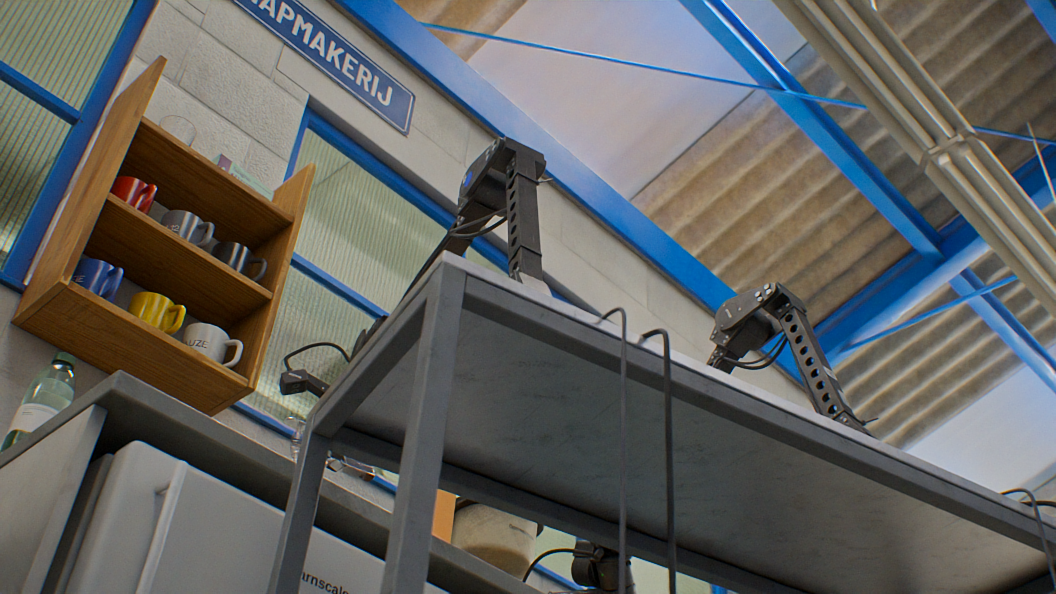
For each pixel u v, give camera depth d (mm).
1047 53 5021
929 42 4853
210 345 1962
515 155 1640
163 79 2336
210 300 2078
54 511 1158
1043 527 1373
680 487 1364
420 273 1802
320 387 1859
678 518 1423
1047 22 4677
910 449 6641
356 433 1303
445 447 1325
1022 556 1448
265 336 2011
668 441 1050
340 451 1297
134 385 1247
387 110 2875
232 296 2065
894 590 1542
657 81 4849
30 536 1165
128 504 1183
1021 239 4013
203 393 1959
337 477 2228
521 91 4652
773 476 1333
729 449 1293
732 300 1917
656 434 1278
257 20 2637
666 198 5119
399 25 3022
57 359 1607
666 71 4469
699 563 1480
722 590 3170
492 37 4252
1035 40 4936
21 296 1876
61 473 1200
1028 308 5955
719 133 4952
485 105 3180
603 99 4753
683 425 1260
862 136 5097
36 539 1147
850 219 5376
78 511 1227
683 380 1163
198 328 1976
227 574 1237
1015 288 5838
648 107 4813
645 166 5103
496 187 1699
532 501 1387
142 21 2407
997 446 6768
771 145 5022
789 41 4844
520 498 1379
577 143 4966
